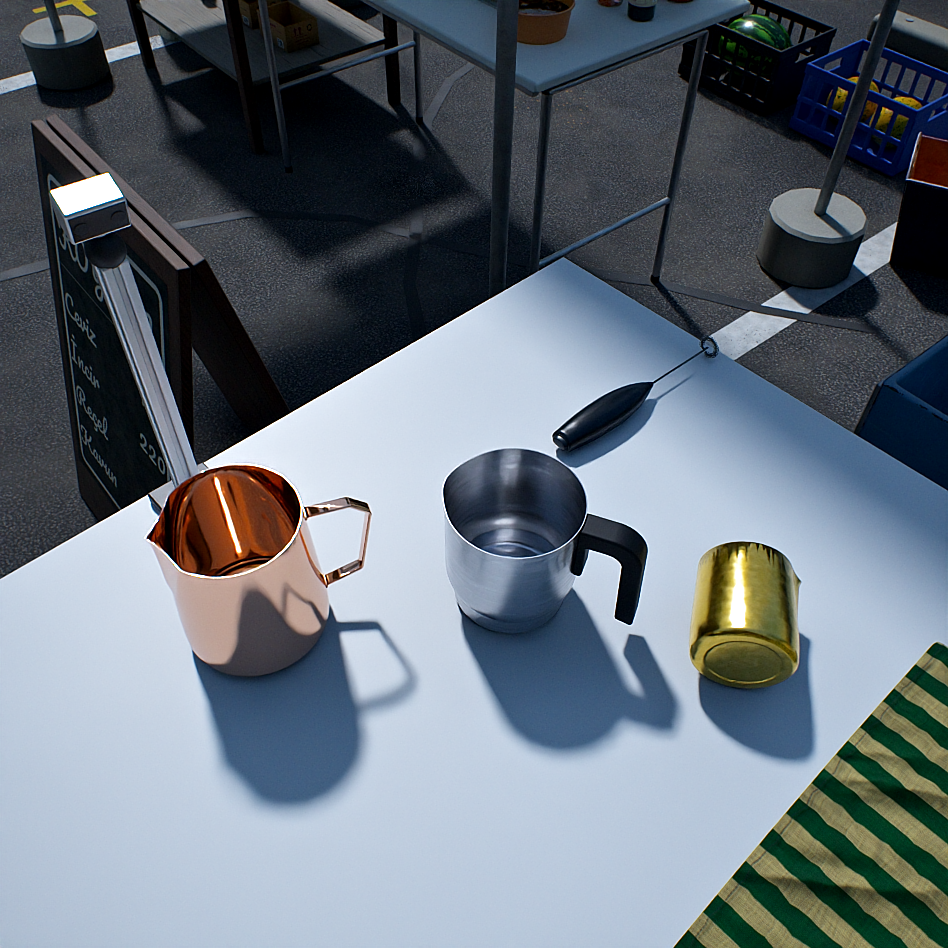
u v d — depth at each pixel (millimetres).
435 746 684
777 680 694
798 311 2367
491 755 680
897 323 2341
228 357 1500
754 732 695
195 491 689
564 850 635
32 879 618
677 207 2689
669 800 659
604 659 735
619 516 834
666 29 1815
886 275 2478
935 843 640
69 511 1899
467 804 655
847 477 869
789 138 2968
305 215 2636
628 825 647
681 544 814
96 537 811
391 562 797
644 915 607
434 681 720
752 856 632
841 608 770
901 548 813
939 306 2390
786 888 619
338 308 2356
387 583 782
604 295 1052
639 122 3027
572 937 598
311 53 2849
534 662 733
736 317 2350
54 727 691
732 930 601
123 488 1660
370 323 2317
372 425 908
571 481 714
